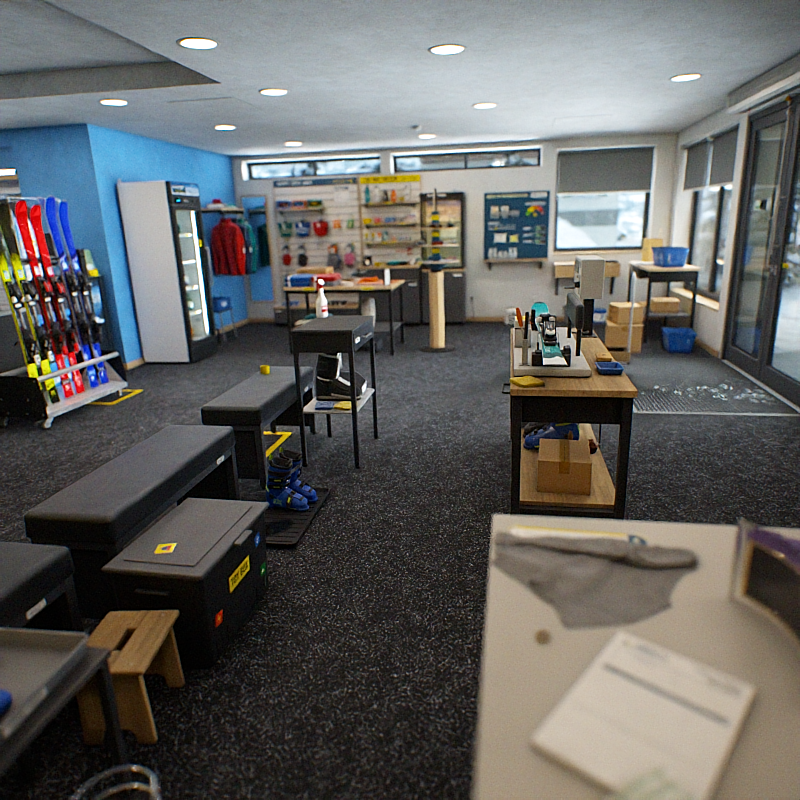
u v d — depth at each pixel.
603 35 3.588
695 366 5.908
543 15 3.202
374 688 1.946
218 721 1.835
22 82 4.699
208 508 2.378
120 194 6.318
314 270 7.171
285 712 1.861
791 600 0.998
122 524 2.147
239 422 3.347
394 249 8.903
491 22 3.288
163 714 1.869
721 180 6.439
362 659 2.078
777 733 0.841
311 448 4.070
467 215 8.616
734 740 0.832
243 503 2.421
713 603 1.125
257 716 1.849
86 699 1.722
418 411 4.796
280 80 4.431
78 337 5.116
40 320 5.465
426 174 8.553
